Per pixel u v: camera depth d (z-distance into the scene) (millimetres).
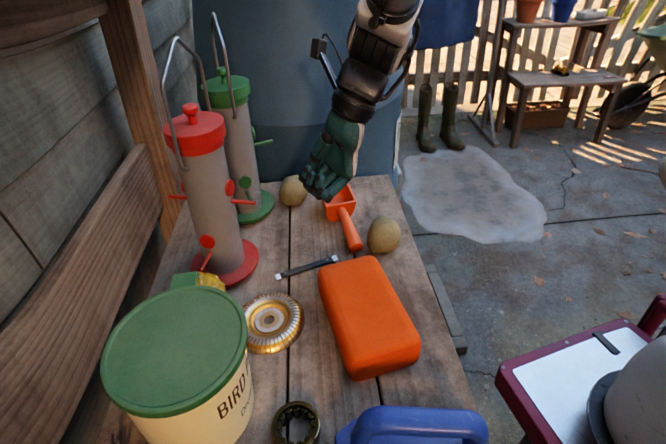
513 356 1483
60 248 579
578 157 2676
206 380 373
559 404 436
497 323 1611
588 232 2037
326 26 810
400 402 474
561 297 1697
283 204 821
